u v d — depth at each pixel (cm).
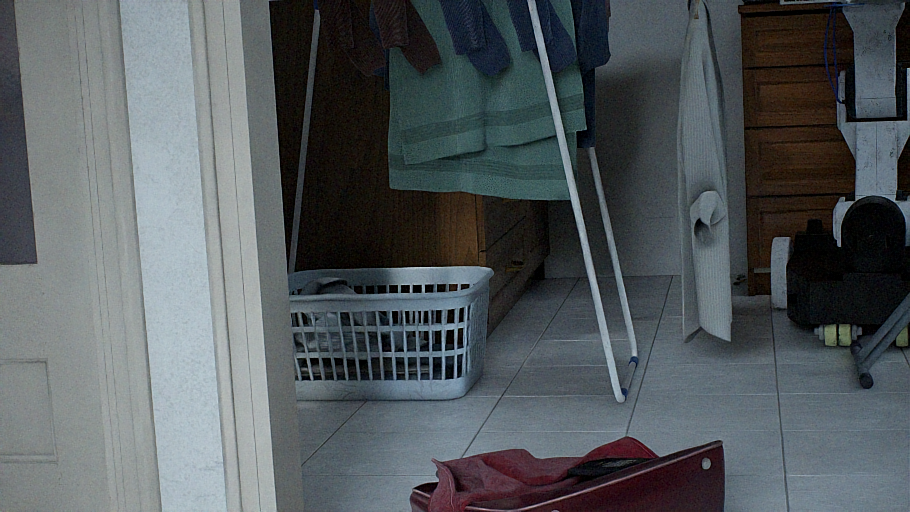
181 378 212.3
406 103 332.6
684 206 316.4
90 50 206.1
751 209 439.1
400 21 318.1
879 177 388.5
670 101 482.3
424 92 331.0
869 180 388.9
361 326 335.7
